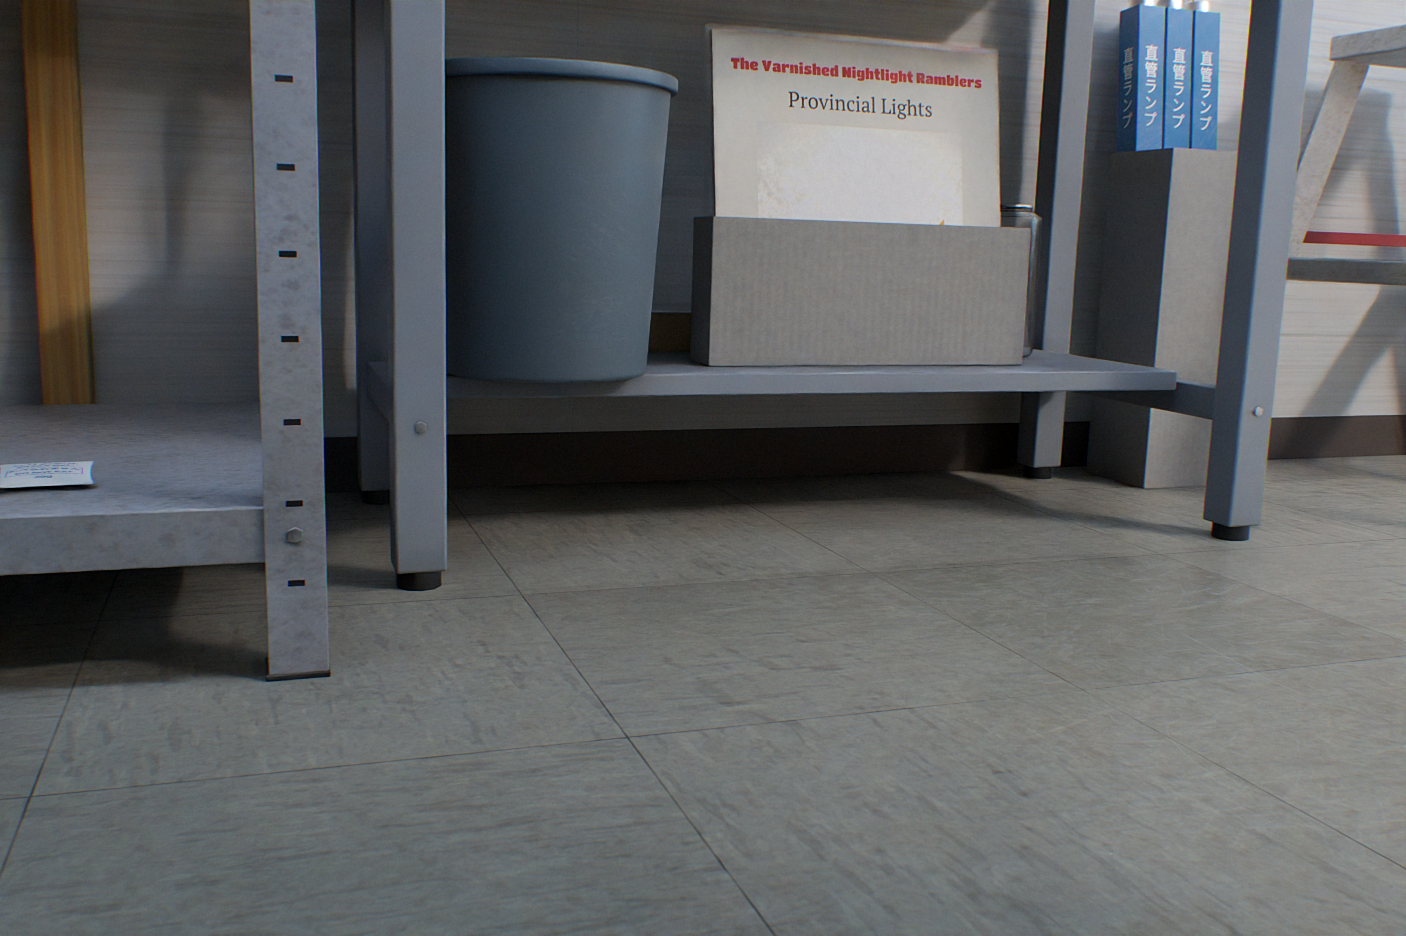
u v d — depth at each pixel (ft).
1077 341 5.423
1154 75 5.039
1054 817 2.075
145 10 4.059
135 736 2.291
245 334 4.327
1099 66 5.230
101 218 4.121
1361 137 5.735
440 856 1.884
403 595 3.245
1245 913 1.783
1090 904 1.798
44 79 3.914
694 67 4.677
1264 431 4.093
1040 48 5.127
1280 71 3.875
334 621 3.010
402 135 3.072
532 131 3.218
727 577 3.515
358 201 4.125
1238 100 5.483
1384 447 6.085
